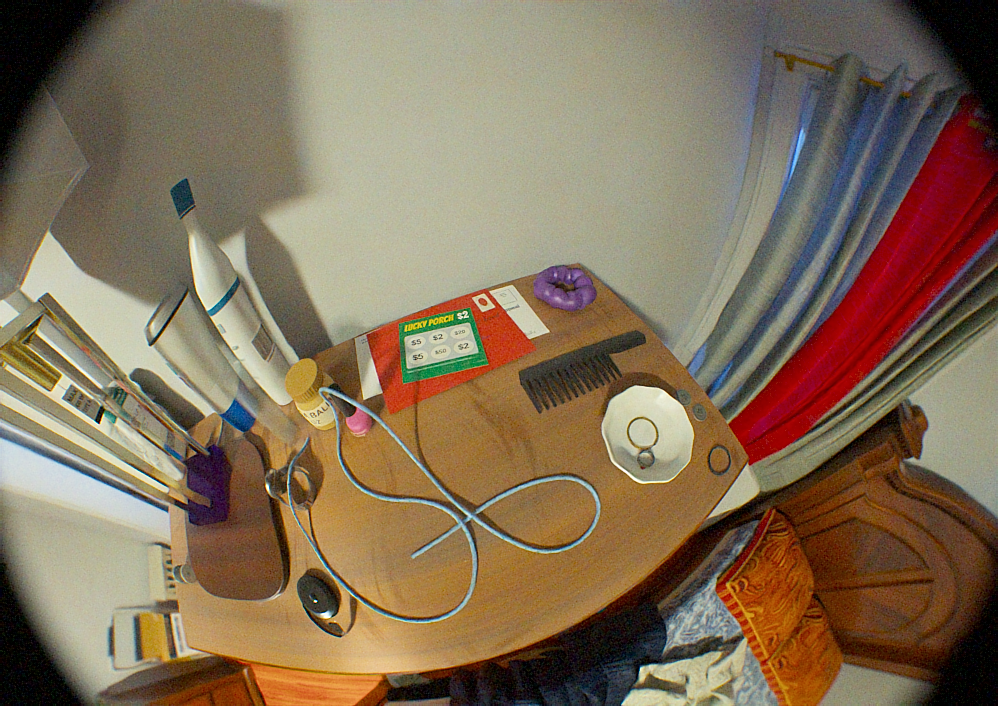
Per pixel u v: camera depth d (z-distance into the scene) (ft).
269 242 0.703
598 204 1.375
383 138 0.681
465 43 0.440
